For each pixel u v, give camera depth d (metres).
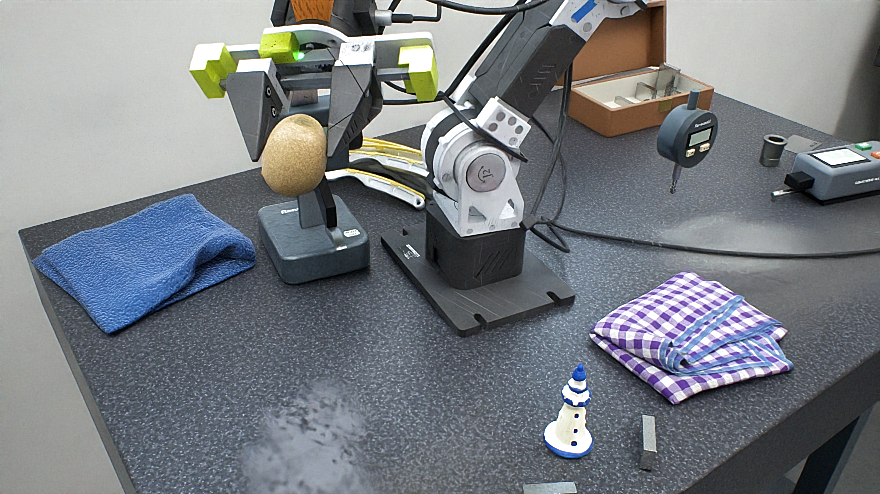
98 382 0.597
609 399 0.596
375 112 0.483
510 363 0.629
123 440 0.547
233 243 0.721
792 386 0.614
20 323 0.880
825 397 0.624
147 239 0.758
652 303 0.671
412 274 0.721
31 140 0.793
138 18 0.801
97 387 0.592
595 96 1.105
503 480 0.525
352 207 0.846
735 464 0.563
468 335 0.656
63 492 1.028
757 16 1.494
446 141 0.632
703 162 0.969
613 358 0.638
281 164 0.444
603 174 0.932
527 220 0.668
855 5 1.707
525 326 0.672
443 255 0.704
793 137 1.042
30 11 0.738
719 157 0.983
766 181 0.928
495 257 0.696
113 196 0.875
